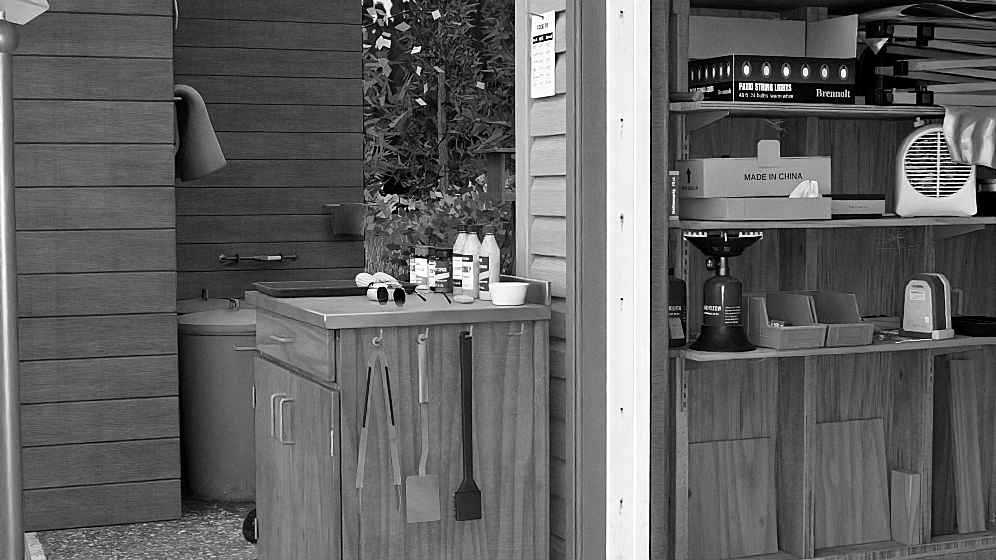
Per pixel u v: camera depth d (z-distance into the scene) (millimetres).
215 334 5460
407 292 3986
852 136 4223
